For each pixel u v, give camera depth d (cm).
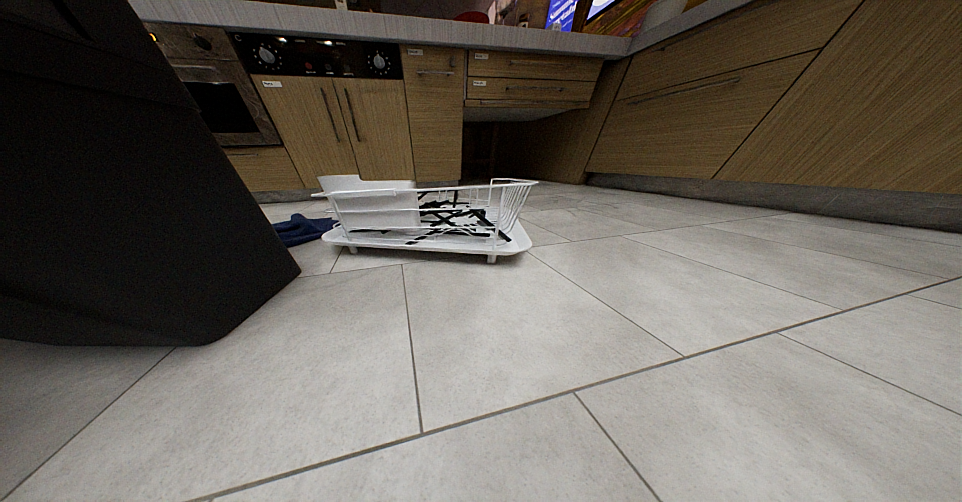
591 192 108.7
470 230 43.2
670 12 84.1
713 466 13.6
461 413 16.9
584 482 13.2
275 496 13.0
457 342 23.4
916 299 27.4
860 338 22.2
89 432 16.5
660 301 28.7
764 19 61.3
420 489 13.1
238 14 64.2
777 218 59.9
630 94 97.1
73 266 14.8
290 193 109.0
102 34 16.1
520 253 44.1
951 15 41.8
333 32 70.9
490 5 244.8
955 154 43.5
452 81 89.1
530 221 64.9
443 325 25.9
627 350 21.8
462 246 40.9
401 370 20.5
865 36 49.3
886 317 24.8
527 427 15.9
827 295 28.7
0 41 12.3
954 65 42.2
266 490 13.3
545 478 13.4
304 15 67.2
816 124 56.8
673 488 12.8
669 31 79.9
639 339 23.0
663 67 84.4
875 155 50.6
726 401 17.1
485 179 186.8
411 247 39.3
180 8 61.3
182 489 13.4
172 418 17.3
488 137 238.1
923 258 36.9
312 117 86.3
